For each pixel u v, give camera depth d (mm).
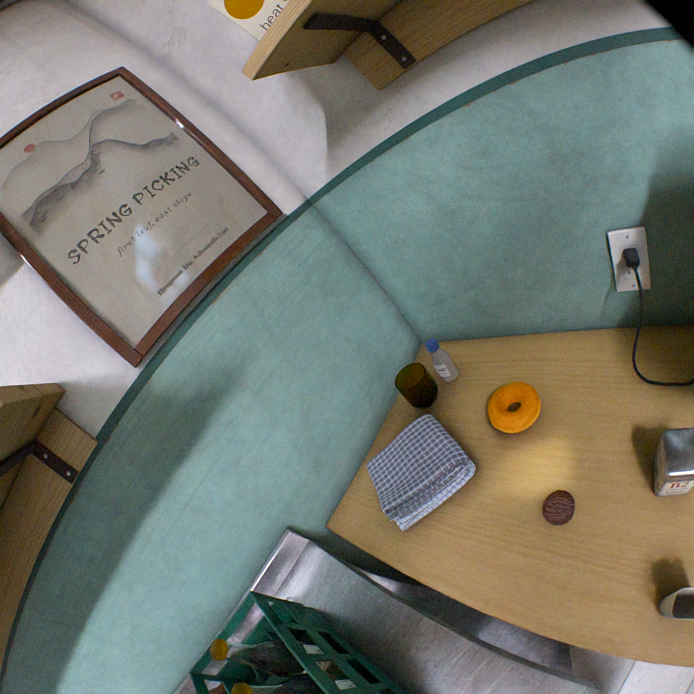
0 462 176
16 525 251
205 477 464
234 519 490
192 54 323
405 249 572
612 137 168
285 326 556
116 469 377
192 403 455
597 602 183
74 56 217
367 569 626
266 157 523
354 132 398
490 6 112
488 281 514
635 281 287
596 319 404
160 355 424
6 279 263
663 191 159
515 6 95
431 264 566
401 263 610
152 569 393
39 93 206
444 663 244
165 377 429
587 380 384
